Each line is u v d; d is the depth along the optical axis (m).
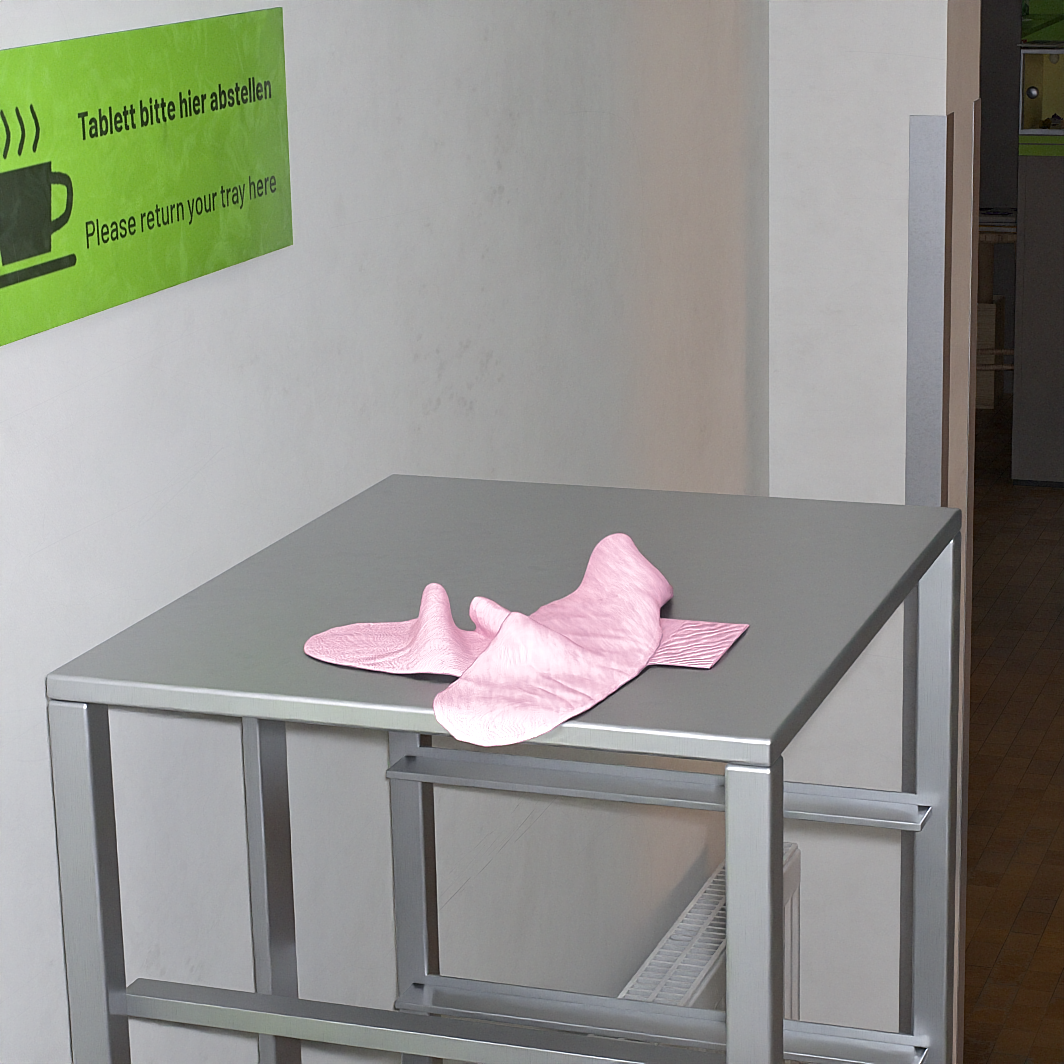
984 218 8.210
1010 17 8.600
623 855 2.688
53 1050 1.614
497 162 2.229
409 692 1.413
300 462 1.897
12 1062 1.569
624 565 1.552
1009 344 8.858
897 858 3.203
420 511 1.793
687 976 2.630
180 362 1.714
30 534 1.550
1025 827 5.037
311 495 1.918
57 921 1.609
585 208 2.450
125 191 1.619
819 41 2.996
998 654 6.093
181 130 1.682
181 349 1.714
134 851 1.697
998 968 4.418
